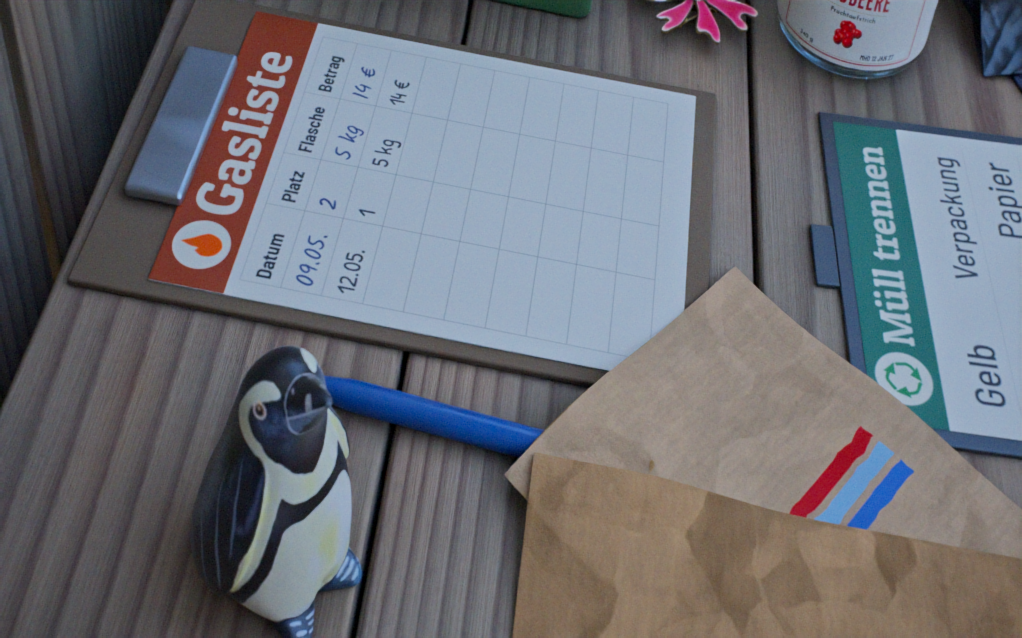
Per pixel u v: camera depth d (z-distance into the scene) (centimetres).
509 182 54.9
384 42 59.8
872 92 61.5
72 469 44.9
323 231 52.2
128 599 42.1
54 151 57.5
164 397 47.0
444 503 45.4
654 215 54.5
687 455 46.7
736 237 54.7
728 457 47.2
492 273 51.6
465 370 49.0
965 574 45.2
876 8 59.1
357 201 53.4
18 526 43.4
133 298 49.7
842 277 53.6
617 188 55.3
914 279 53.8
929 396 50.0
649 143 57.3
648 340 50.3
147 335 48.7
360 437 46.7
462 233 52.8
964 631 43.9
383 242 52.1
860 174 57.5
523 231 53.2
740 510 45.6
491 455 46.8
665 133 57.8
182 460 45.5
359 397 46.7
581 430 46.3
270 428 36.7
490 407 48.1
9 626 41.2
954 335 52.1
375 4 62.1
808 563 44.8
